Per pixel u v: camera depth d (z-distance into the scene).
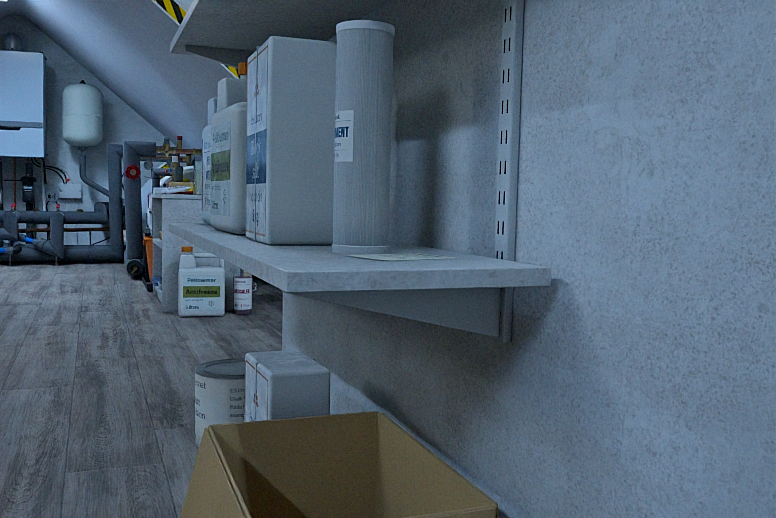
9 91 4.902
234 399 1.395
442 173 0.934
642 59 0.592
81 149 5.263
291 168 0.895
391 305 0.731
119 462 1.346
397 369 1.078
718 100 0.519
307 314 1.527
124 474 1.289
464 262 0.720
